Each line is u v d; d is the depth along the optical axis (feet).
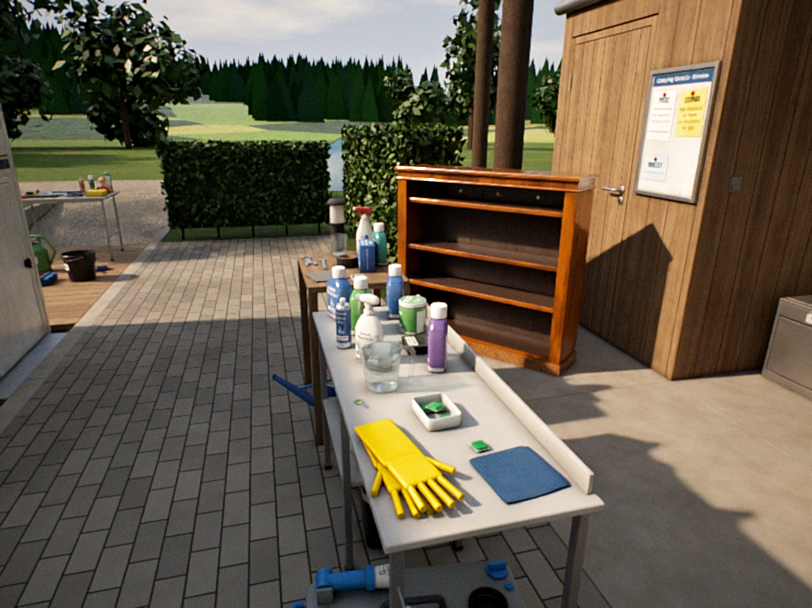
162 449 8.043
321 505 6.878
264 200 22.894
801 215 9.933
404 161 13.593
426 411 4.457
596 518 6.687
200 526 6.500
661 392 9.916
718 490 7.226
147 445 8.140
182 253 20.466
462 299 12.513
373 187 16.871
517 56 18.716
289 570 5.865
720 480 7.433
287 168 22.771
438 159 14.017
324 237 23.661
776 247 10.016
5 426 8.622
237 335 12.462
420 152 13.913
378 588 4.851
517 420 4.404
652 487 7.276
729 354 10.564
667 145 9.924
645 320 10.937
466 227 11.949
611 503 6.958
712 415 9.129
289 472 7.531
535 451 3.982
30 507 6.800
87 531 6.405
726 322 10.275
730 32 8.487
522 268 11.384
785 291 10.432
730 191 9.303
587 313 12.917
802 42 8.775
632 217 11.076
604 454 8.007
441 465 3.648
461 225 12.013
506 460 3.833
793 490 7.239
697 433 8.583
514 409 4.472
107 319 13.424
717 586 5.704
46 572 5.813
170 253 20.450
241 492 7.110
